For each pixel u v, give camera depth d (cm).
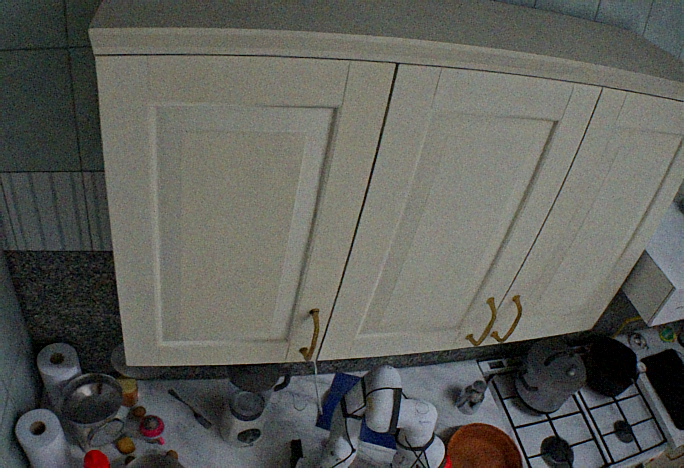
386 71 68.0
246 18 65.2
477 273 95.1
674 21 92.2
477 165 78.5
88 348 155.6
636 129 74.9
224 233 85.0
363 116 72.3
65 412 137.5
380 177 79.1
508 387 166.1
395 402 103.8
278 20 65.1
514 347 171.4
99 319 147.1
